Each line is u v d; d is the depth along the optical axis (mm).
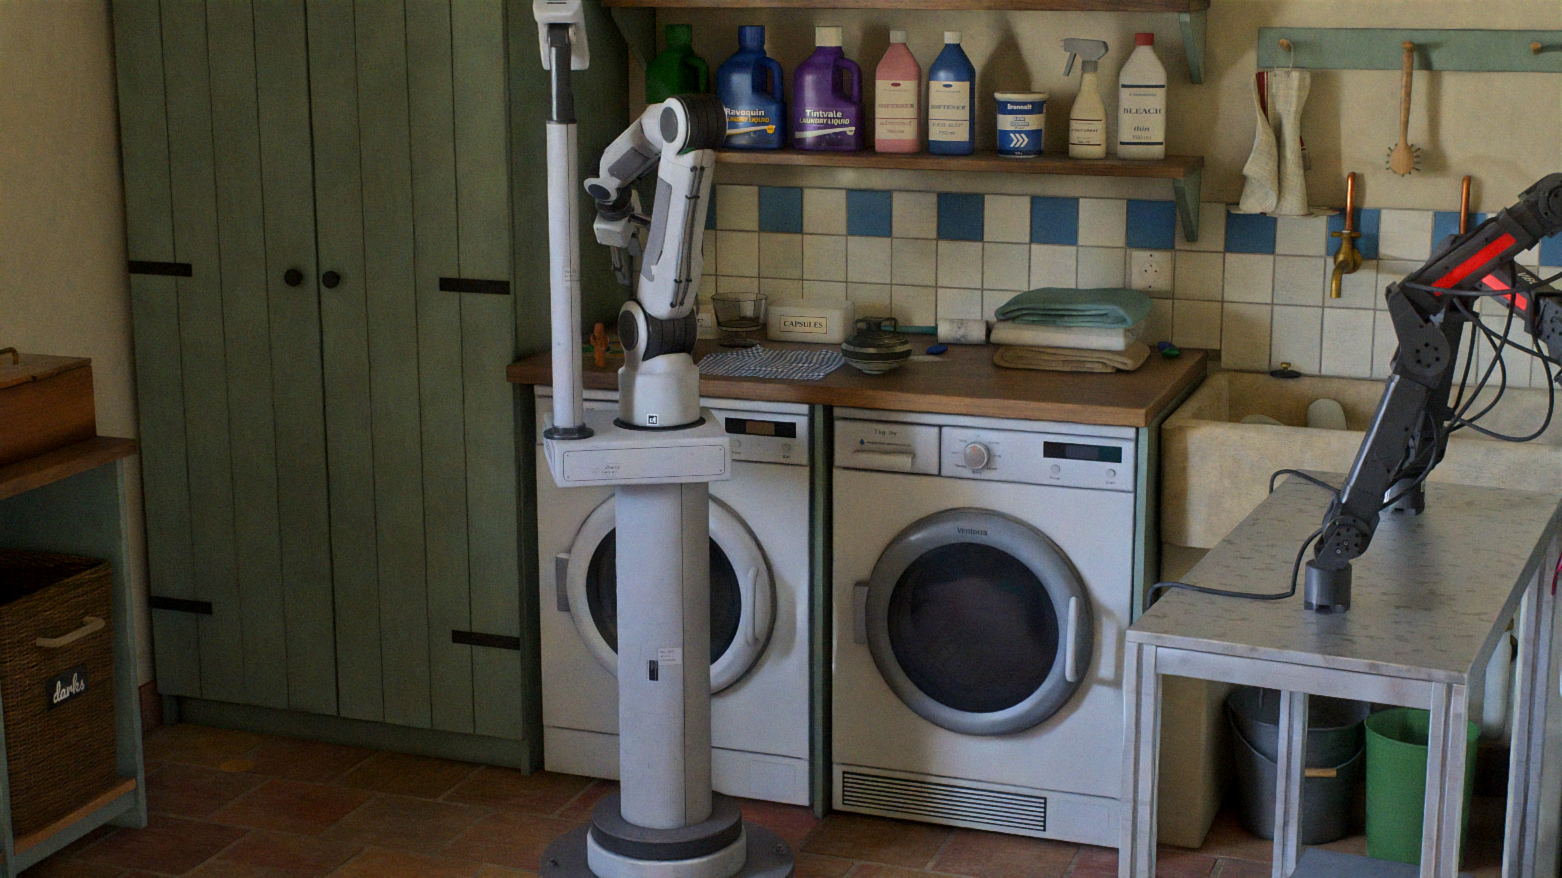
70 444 4330
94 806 4412
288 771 4875
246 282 4811
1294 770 3904
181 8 4729
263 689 5011
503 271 4592
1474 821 4579
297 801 4706
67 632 4303
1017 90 4761
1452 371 3459
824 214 4955
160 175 4830
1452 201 4502
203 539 4985
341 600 4892
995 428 4332
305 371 4805
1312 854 3785
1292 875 3701
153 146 4821
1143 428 4177
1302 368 4662
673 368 4055
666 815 4182
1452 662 2819
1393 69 4471
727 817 4241
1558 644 4114
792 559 4523
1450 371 3457
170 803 4697
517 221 4596
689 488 4067
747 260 5040
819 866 4369
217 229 4810
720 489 4547
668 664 4119
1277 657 2876
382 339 4723
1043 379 4419
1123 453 4237
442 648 4827
